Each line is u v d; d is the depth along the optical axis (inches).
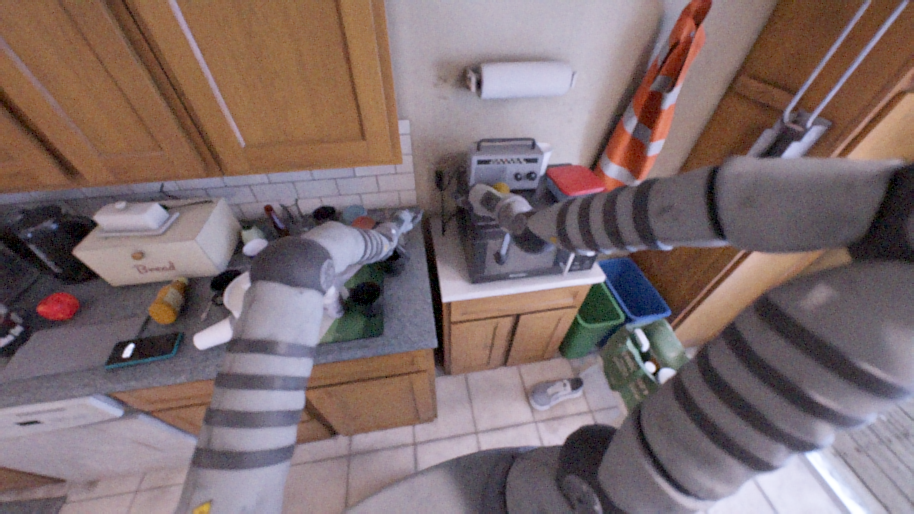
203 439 12.23
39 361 31.30
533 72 36.05
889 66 30.26
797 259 50.19
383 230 32.77
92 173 27.81
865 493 53.12
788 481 54.41
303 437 51.93
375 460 56.22
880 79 30.96
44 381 30.26
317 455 56.62
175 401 35.62
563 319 53.23
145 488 52.60
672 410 11.59
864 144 33.70
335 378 37.90
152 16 21.19
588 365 64.12
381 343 33.84
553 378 67.40
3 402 29.44
